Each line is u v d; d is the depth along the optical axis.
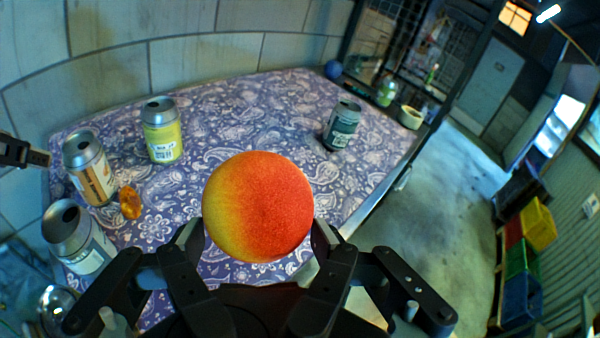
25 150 0.103
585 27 0.930
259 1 0.587
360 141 0.596
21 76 0.203
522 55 2.592
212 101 0.559
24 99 0.233
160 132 0.308
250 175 0.116
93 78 0.369
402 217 1.627
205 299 0.060
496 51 2.970
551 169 1.635
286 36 0.775
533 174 1.509
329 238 0.118
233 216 0.109
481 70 3.361
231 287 0.076
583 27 0.976
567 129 2.314
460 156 2.835
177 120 0.326
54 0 0.182
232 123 0.509
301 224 0.122
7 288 0.253
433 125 0.923
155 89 0.531
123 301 0.062
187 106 0.516
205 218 0.121
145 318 0.193
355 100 0.807
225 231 0.111
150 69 0.483
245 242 0.111
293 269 0.299
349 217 0.395
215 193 0.116
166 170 0.361
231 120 0.517
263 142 0.487
